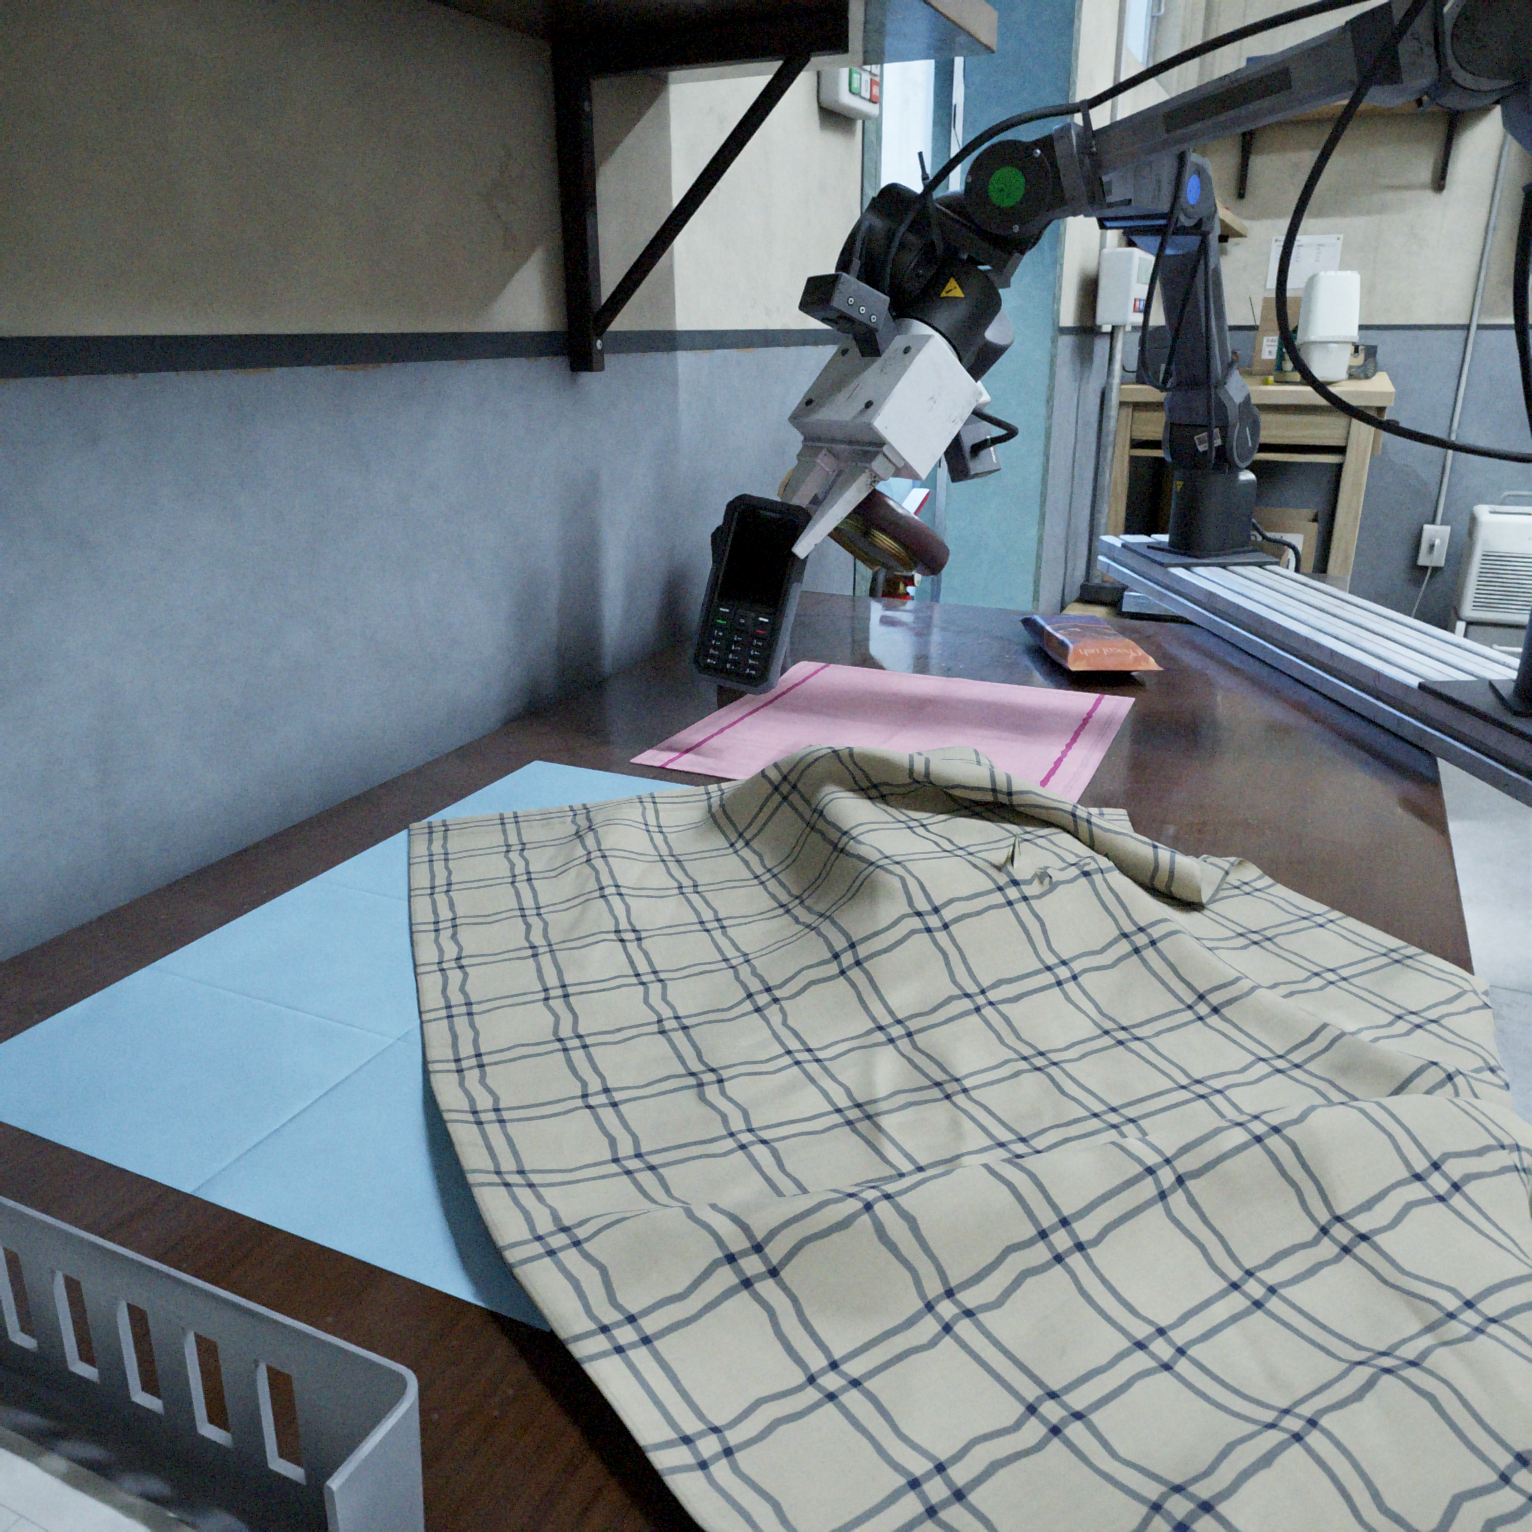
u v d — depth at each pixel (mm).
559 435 947
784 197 1248
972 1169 384
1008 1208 376
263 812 727
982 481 2552
